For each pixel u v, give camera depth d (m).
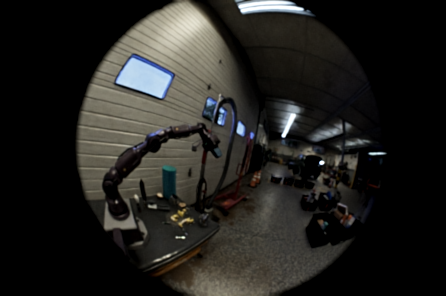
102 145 0.198
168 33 0.274
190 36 0.518
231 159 2.482
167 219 0.416
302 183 3.023
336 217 0.443
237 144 2.654
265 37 1.035
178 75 0.745
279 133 11.689
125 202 0.178
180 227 0.400
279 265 0.270
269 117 7.408
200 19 0.361
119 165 0.160
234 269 0.305
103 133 0.198
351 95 0.835
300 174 5.071
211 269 0.277
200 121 1.287
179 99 0.889
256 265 0.344
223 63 1.326
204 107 1.280
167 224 0.370
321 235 0.342
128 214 0.142
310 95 2.674
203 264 0.323
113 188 0.111
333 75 0.926
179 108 0.928
